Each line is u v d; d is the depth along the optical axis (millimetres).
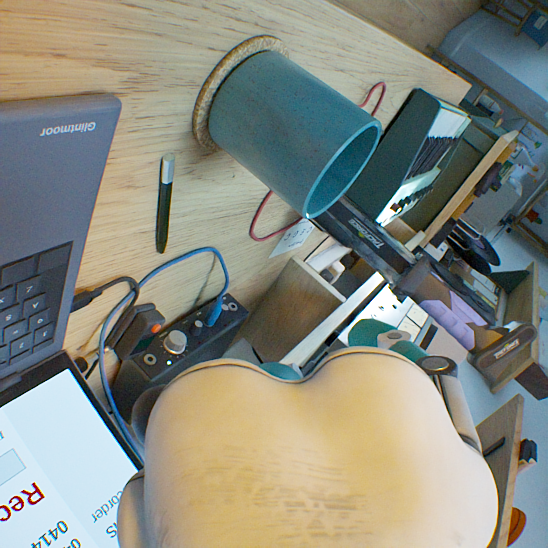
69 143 203
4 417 281
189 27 231
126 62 215
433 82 734
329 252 1013
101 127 213
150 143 278
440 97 862
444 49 3218
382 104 600
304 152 266
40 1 155
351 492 83
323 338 661
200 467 85
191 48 244
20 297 249
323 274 949
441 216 1250
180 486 84
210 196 397
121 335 430
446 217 1244
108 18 186
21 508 261
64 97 192
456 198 1214
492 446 970
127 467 324
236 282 647
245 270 641
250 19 265
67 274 276
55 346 324
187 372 106
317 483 83
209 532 76
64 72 189
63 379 323
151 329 430
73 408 318
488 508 96
